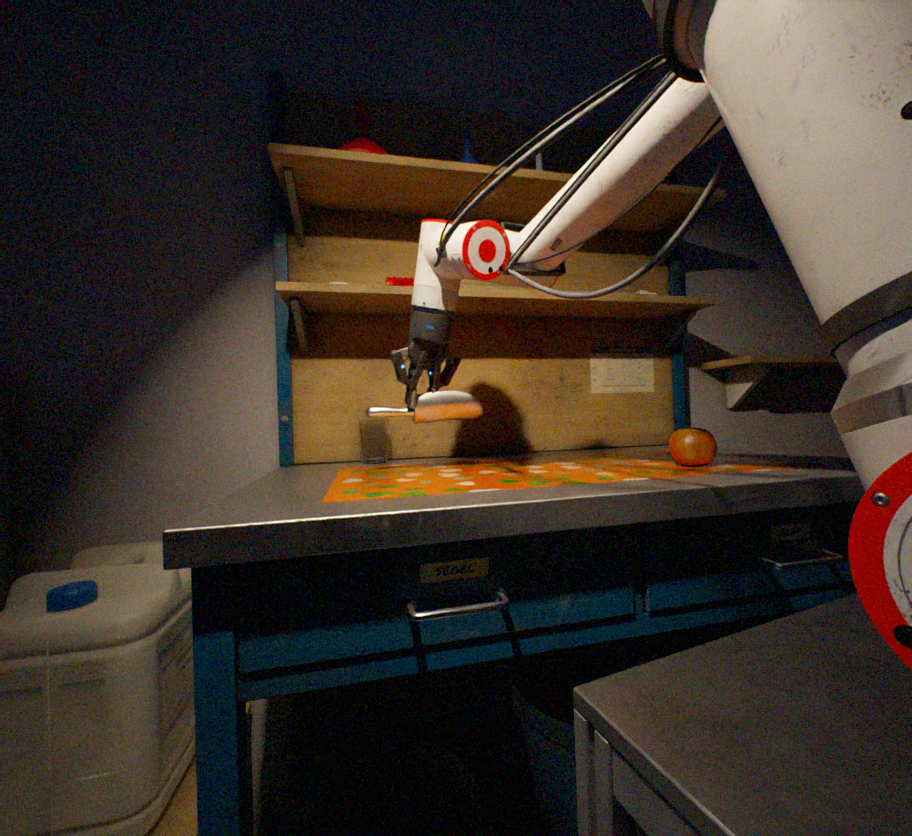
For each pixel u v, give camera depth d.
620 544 0.552
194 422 0.974
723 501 0.554
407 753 0.868
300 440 0.993
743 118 0.235
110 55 0.949
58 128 0.925
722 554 0.587
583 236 0.569
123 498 0.941
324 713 1.027
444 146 1.081
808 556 0.620
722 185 1.309
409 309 1.005
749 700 0.309
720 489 0.554
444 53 1.120
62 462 0.916
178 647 0.750
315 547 0.442
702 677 0.337
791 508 0.615
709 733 0.279
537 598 0.526
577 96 1.204
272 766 0.999
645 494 0.529
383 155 0.838
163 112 0.971
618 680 0.337
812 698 0.309
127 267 0.950
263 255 1.013
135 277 0.953
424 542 0.467
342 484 0.662
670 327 1.164
